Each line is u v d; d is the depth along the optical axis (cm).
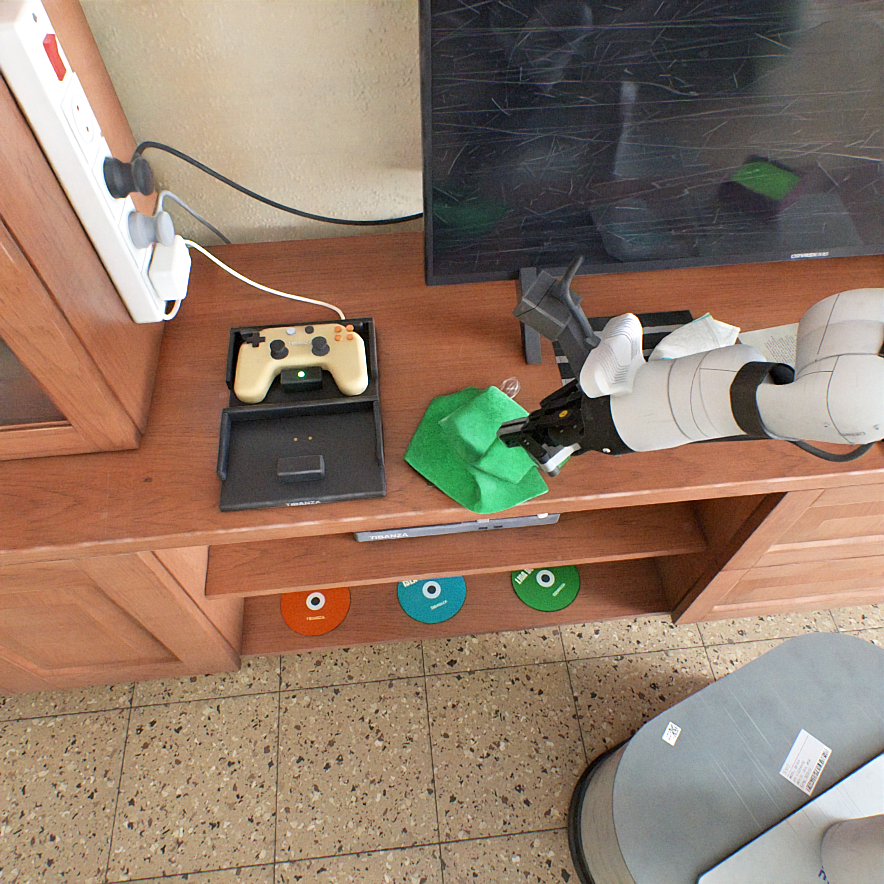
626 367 54.5
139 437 74.8
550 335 54.1
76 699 113.5
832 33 61.0
